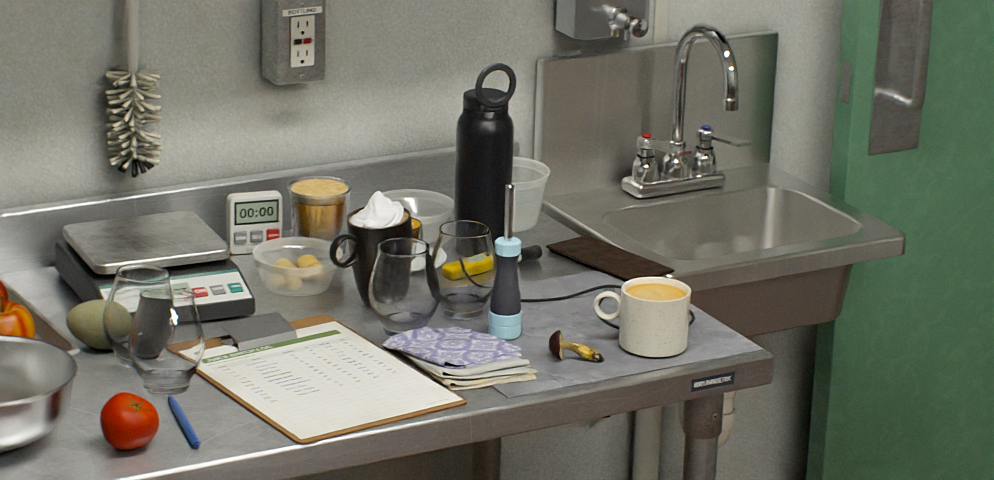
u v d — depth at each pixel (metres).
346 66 3.632
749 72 3.940
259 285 3.439
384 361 3.206
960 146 4.016
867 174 3.944
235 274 3.358
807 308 3.746
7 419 2.870
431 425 3.062
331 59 3.617
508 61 3.756
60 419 2.939
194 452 2.957
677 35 3.883
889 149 3.948
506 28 3.737
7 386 3.038
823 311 3.764
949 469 4.218
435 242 3.610
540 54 3.778
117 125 3.434
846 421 4.079
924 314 4.088
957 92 3.979
